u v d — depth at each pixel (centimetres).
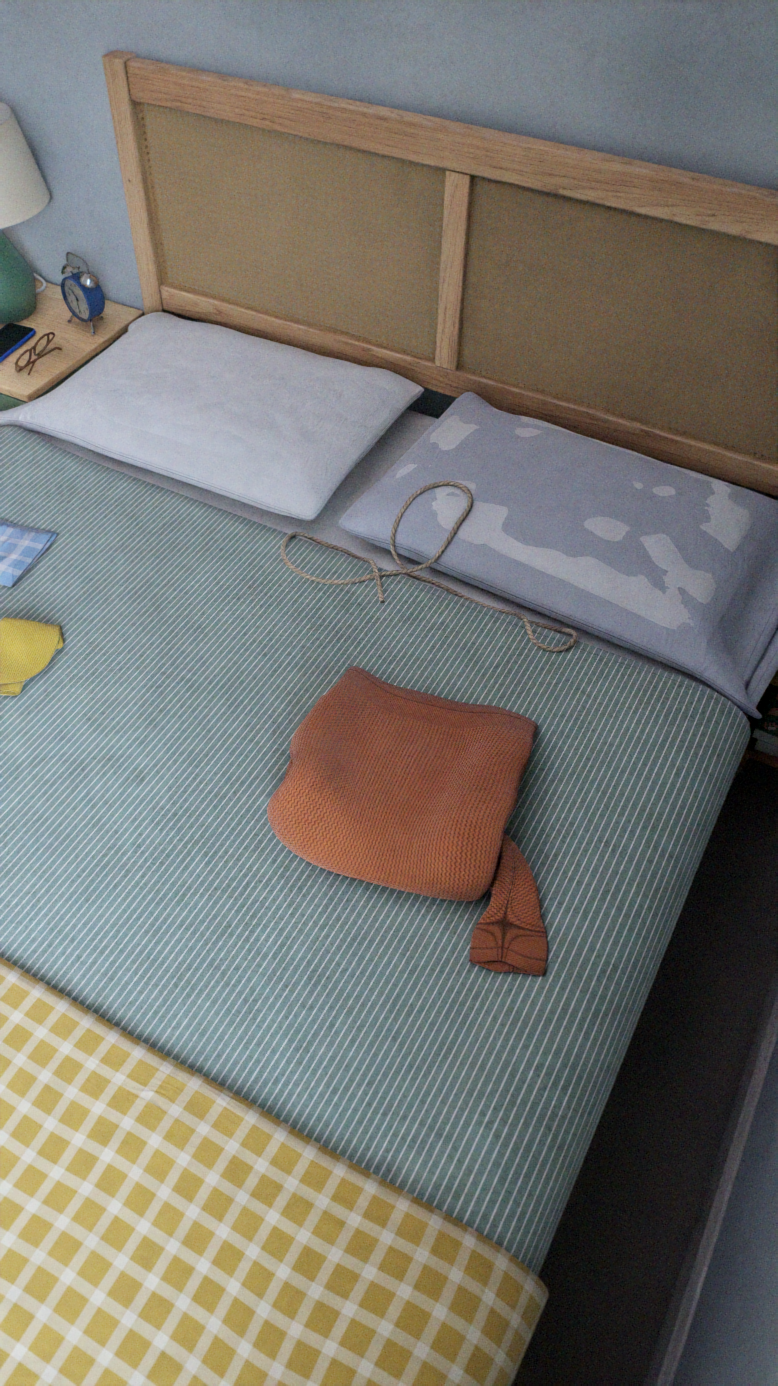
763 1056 157.3
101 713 141.0
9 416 185.8
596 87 147.3
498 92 154.6
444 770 130.2
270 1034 111.0
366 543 169.9
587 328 169.6
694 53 138.2
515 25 146.8
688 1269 141.9
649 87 143.9
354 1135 103.9
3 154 188.2
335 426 175.8
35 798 131.4
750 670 153.7
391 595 157.3
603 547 152.3
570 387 183.8
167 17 172.3
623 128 149.4
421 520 160.2
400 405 185.6
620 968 117.0
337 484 171.3
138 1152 101.5
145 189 193.2
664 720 139.6
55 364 205.0
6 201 191.9
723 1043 170.6
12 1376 88.7
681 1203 153.9
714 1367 111.0
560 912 120.1
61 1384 88.4
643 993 119.1
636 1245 149.9
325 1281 93.4
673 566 151.4
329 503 176.8
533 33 146.4
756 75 136.4
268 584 158.6
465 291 176.0
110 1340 90.8
